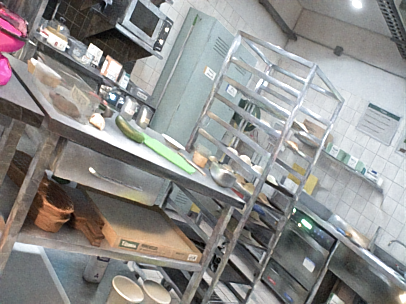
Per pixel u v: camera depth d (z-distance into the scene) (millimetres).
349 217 4786
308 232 4385
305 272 4304
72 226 1628
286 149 5550
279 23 5580
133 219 2055
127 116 2107
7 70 1201
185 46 4477
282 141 2173
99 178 1458
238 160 2352
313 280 4228
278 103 5808
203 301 2253
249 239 2525
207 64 4389
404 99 4688
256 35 5473
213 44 4342
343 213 4843
